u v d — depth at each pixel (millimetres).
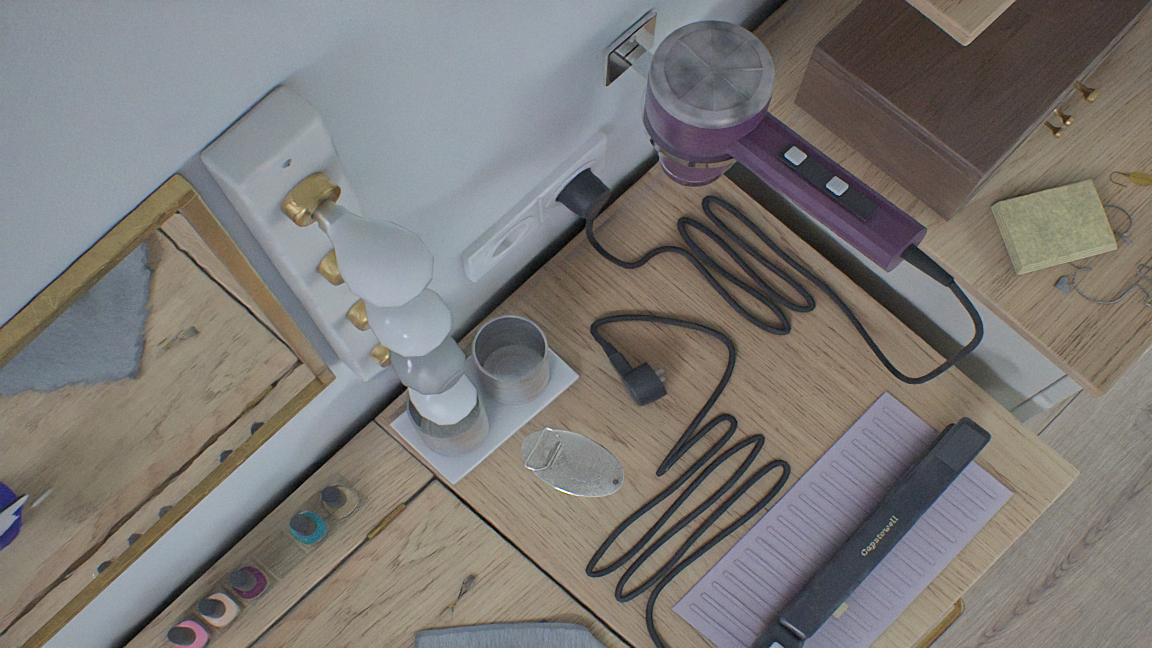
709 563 1539
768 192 1660
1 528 1012
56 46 646
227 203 915
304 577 1533
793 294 1597
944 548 1540
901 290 1607
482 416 1460
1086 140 1467
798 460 1561
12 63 631
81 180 756
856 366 1582
